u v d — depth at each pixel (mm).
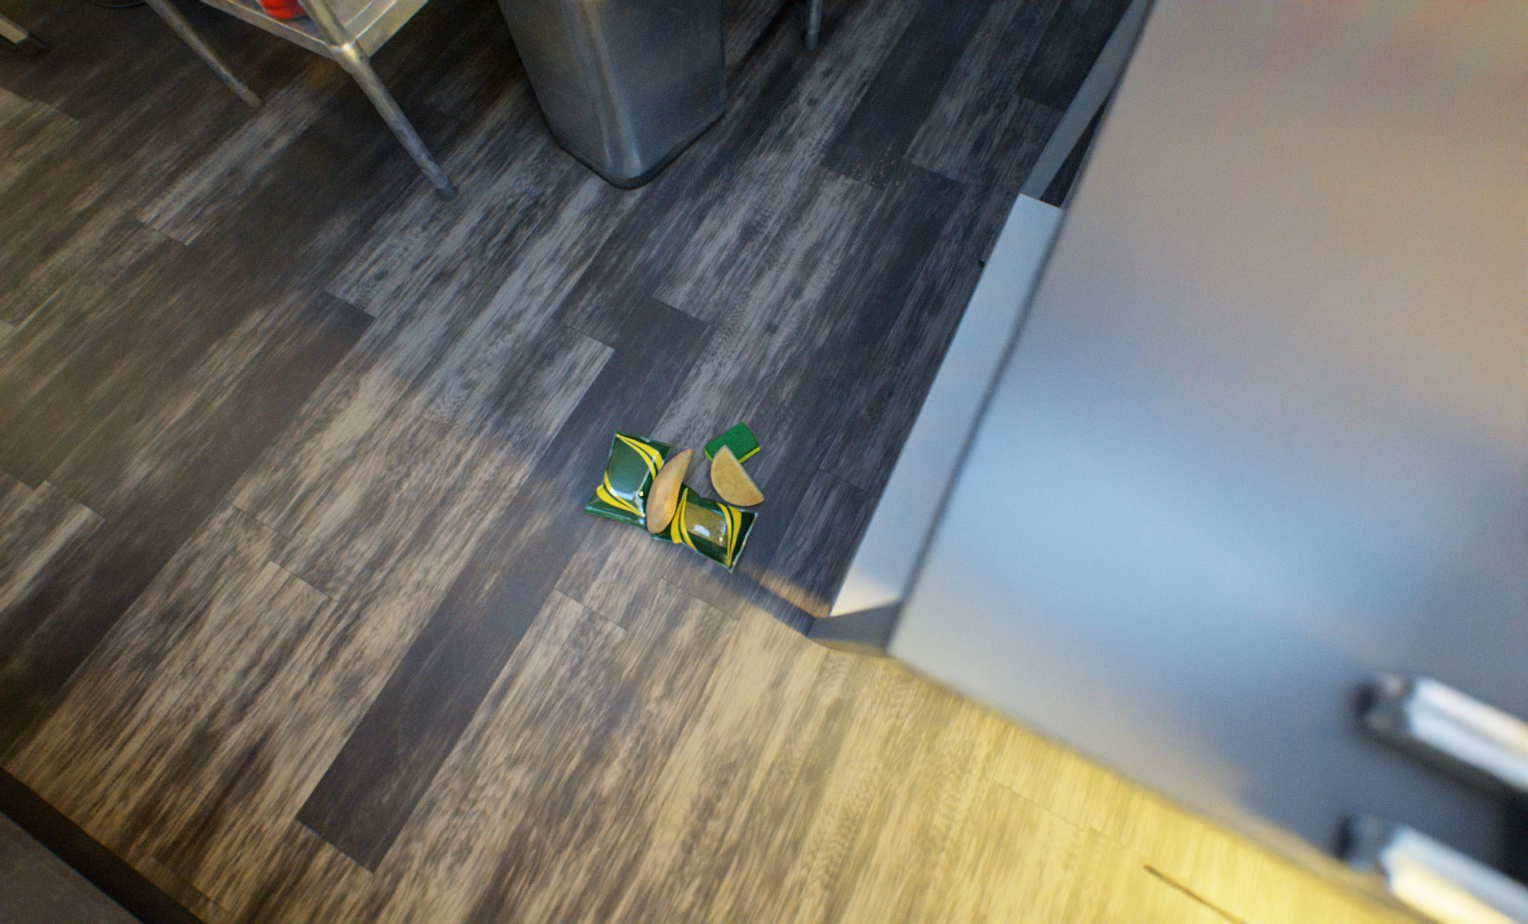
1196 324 431
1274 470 395
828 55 1545
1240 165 480
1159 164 480
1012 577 371
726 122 1469
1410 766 337
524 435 1195
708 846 963
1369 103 502
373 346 1260
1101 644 358
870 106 1488
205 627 1071
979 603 366
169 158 1425
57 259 1329
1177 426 405
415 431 1197
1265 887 947
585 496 1154
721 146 1444
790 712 1029
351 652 1058
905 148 1444
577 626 1075
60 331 1269
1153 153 483
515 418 1207
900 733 1019
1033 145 1449
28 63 1525
